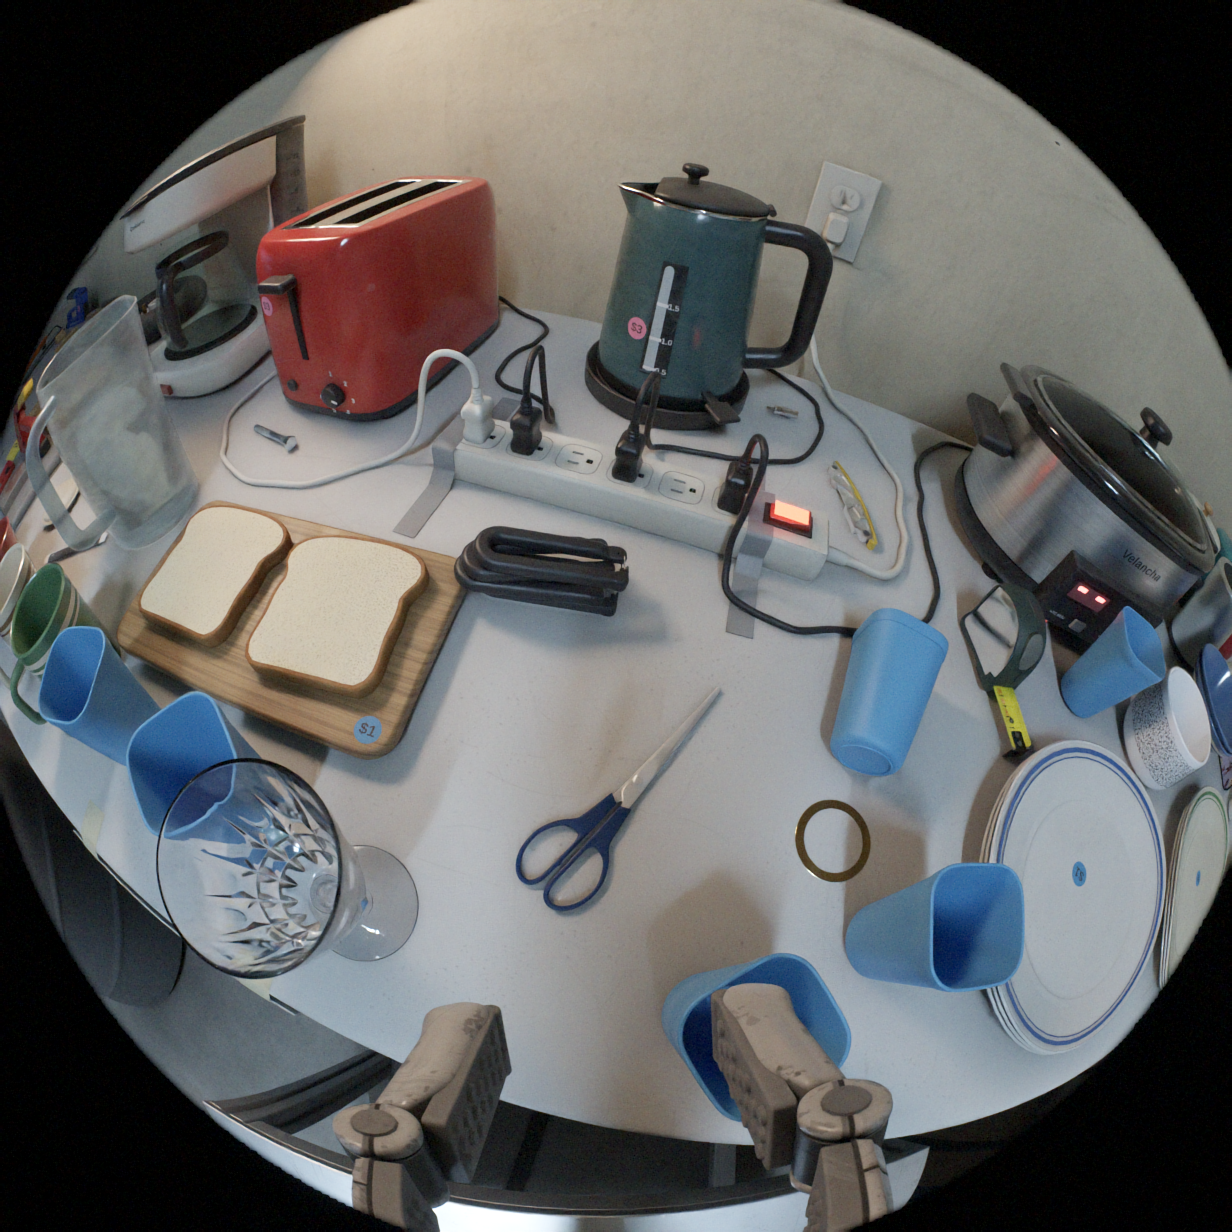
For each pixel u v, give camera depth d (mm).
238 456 432
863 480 518
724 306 427
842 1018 169
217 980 684
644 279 419
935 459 570
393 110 454
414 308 421
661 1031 238
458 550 399
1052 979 241
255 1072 590
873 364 627
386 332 407
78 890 414
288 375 435
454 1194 207
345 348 397
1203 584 410
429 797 296
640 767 323
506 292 680
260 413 470
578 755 324
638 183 399
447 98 442
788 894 289
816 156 436
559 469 413
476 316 528
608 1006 244
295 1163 165
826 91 362
